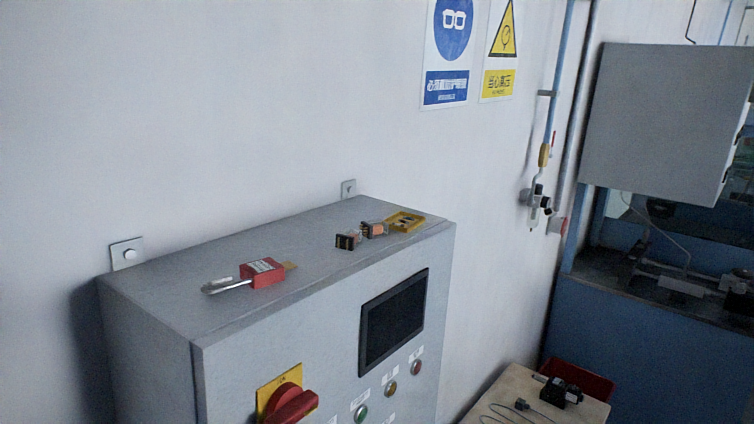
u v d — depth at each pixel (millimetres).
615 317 2176
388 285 708
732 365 1942
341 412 691
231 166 706
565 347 2358
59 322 572
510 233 1705
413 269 756
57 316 569
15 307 533
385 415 802
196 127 647
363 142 932
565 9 1586
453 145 1219
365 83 895
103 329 615
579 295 2254
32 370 563
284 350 560
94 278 591
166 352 514
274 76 727
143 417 598
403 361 806
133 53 562
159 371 536
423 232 787
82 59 524
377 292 689
